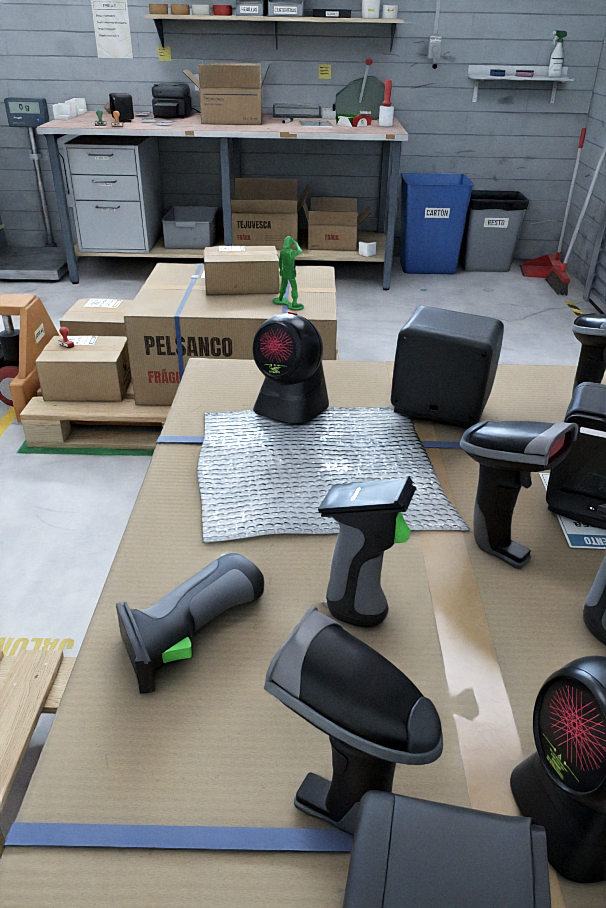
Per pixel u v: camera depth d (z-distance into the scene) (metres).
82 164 3.985
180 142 4.513
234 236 4.296
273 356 0.973
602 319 0.943
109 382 2.667
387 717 0.418
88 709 0.595
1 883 0.475
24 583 2.057
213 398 1.075
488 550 0.771
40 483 2.491
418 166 4.573
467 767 0.553
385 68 4.277
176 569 0.745
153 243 4.363
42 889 0.473
